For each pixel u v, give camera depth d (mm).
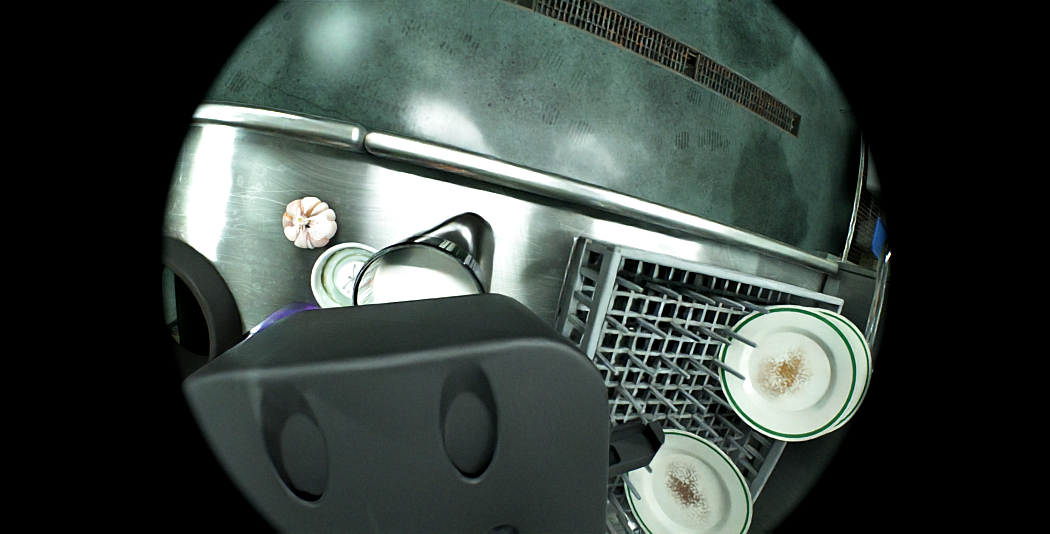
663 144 1387
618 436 125
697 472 456
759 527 588
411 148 333
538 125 1238
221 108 274
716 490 430
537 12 1144
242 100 957
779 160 1579
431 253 155
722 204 1535
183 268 300
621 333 474
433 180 378
